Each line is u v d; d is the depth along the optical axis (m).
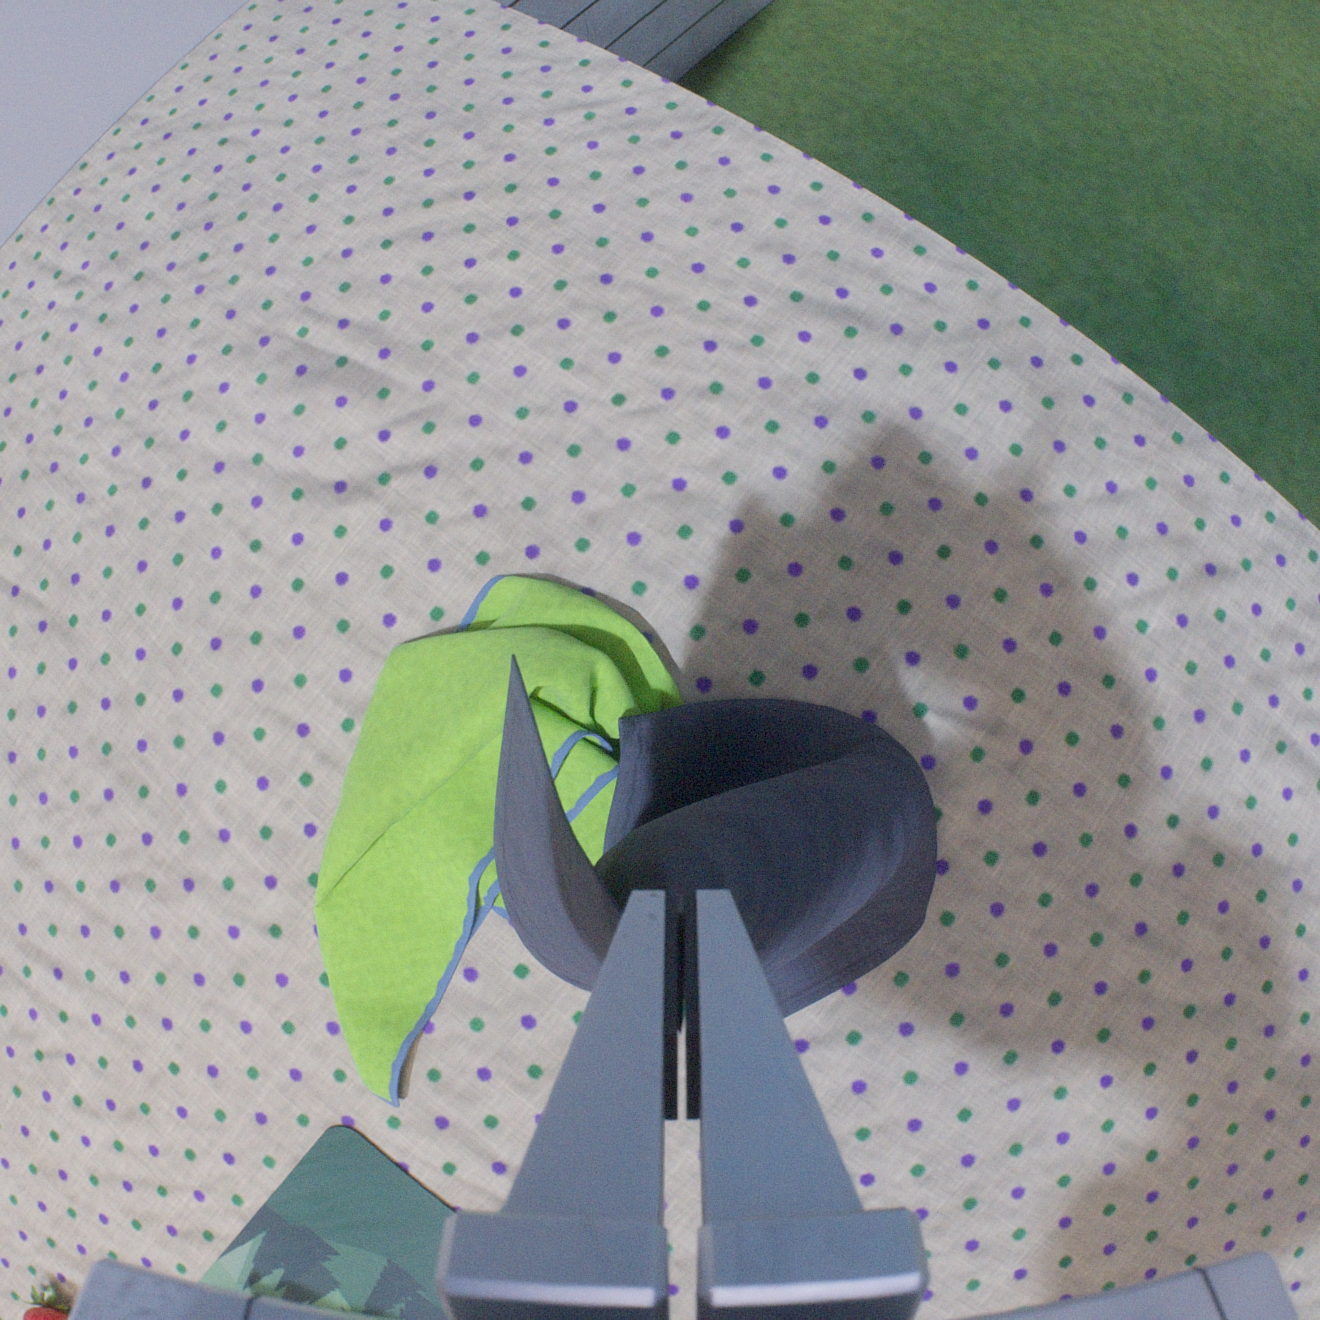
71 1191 0.425
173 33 0.568
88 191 0.569
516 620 0.465
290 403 0.519
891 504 0.492
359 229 0.543
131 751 0.480
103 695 0.488
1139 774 0.457
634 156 0.545
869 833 0.323
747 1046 0.124
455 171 0.549
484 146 0.552
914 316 0.514
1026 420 0.499
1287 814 0.447
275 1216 0.421
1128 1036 0.428
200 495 0.510
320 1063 0.442
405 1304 0.409
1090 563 0.481
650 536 0.493
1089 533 0.484
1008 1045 0.432
